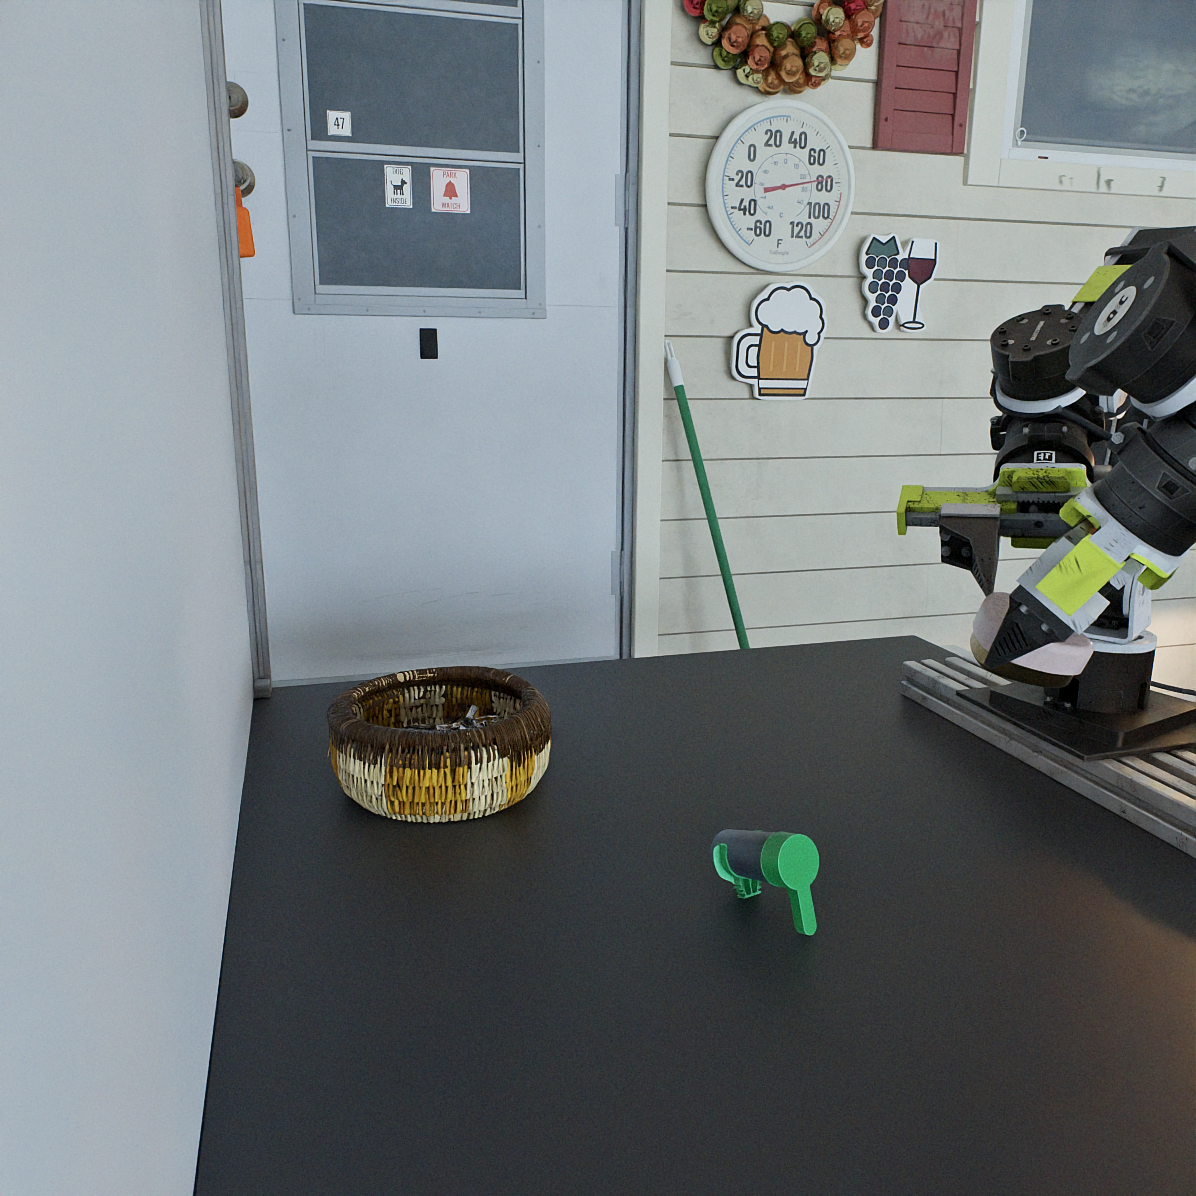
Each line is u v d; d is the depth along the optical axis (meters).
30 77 0.297
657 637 2.232
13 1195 0.219
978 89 2.142
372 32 1.840
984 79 2.140
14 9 0.284
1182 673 2.702
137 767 0.399
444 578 2.111
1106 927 0.700
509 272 2.006
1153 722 0.925
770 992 0.626
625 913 0.713
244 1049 0.571
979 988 0.631
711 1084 0.546
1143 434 0.514
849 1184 0.481
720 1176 0.485
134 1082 0.355
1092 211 2.300
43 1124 0.244
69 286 0.332
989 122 2.166
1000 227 2.254
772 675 1.250
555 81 1.942
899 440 2.303
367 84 1.858
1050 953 0.669
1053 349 0.670
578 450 2.125
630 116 1.980
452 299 1.978
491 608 2.154
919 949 0.672
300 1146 0.501
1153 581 0.516
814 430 2.242
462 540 2.103
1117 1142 0.508
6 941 0.225
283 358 1.925
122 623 0.387
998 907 0.725
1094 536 0.474
